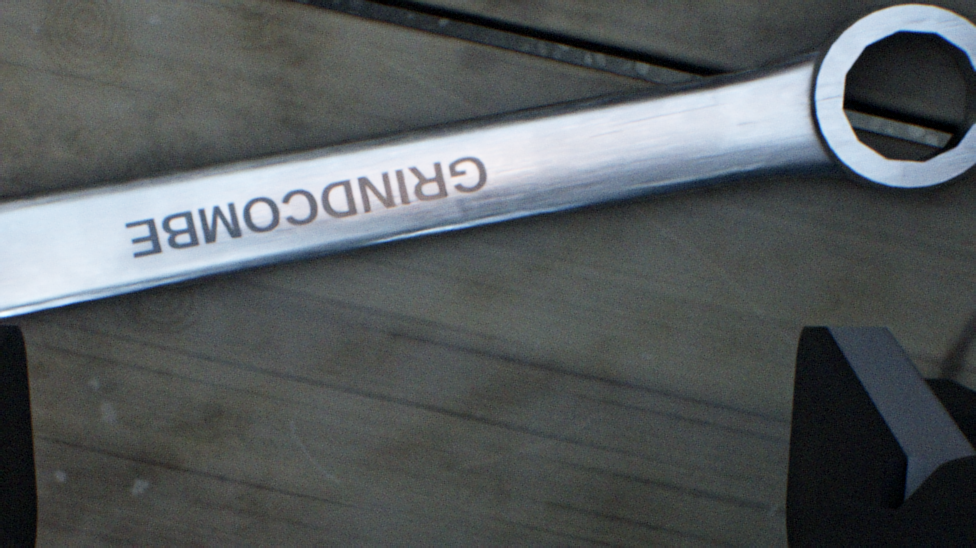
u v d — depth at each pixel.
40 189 0.284
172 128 0.282
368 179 0.275
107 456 0.290
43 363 0.288
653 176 0.274
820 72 0.268
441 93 0.280
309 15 0.279
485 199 0.275
